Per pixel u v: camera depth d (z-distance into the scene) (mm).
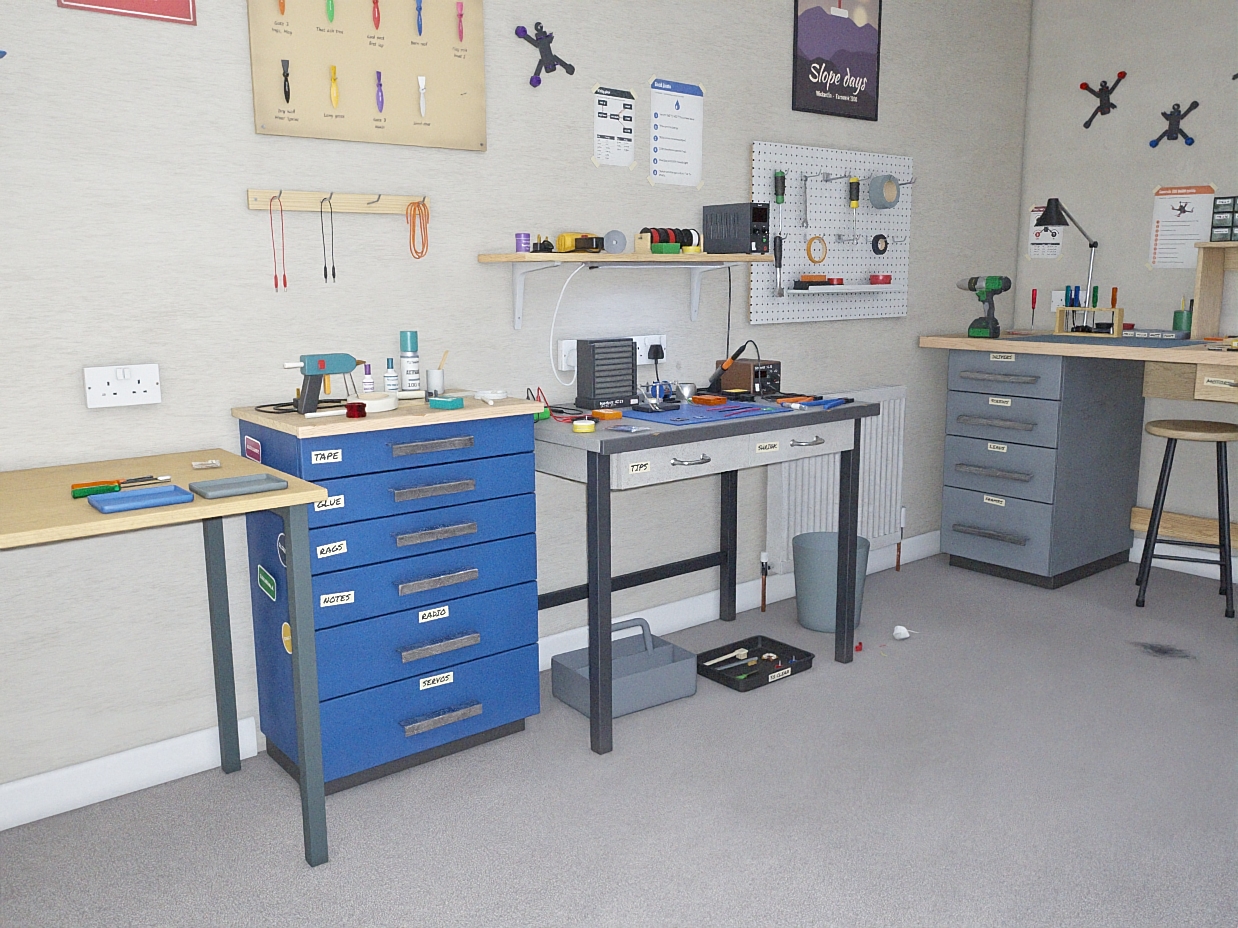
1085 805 2252
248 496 1854
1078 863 2033
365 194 2507
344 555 2201
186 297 2289
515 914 1884
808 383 3634
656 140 3064
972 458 3888
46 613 2195
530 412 2423
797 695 2846
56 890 1968
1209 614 3487
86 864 2054
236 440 2400
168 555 2337
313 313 2476
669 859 2057
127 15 2140
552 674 2840
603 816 2221
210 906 1914
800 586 3363
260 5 2296
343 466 2173
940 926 1841
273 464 2236
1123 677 2955
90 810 2261
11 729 2181
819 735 2600
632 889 1958
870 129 3667
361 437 2190
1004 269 4318
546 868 2029
